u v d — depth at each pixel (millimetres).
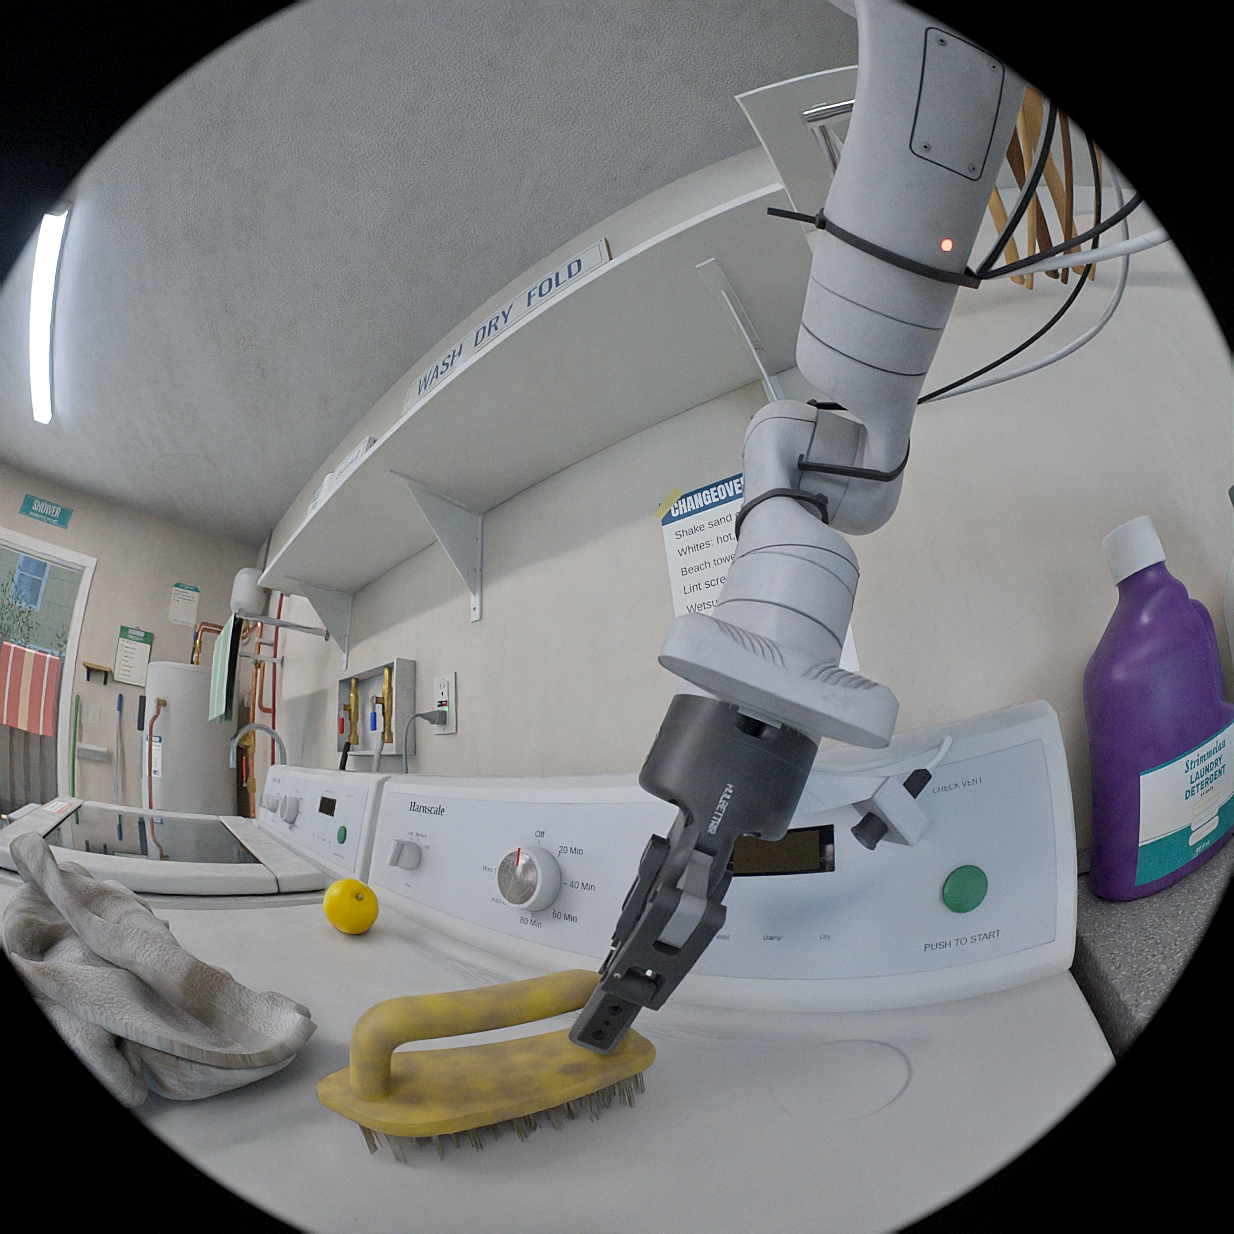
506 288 1113
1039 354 314
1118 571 187
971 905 159
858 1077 109
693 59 432
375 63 339
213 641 2032
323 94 370
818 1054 140
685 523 589
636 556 625
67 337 542
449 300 1139
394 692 835
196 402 1190
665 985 123
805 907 225
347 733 1001
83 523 1316
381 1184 52
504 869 345
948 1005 134
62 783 968
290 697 1397
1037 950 116
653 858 171
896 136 63
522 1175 75
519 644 722
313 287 949
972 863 174
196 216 521
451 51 368
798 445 222
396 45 306
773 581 194
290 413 1435
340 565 993
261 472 1724
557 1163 85
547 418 624
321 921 359
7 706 1291
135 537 1641
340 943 313
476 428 626
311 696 1252
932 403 411
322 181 624
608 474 689
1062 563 298
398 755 874
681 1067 157
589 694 621
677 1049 176
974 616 357
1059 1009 71
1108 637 186
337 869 541
